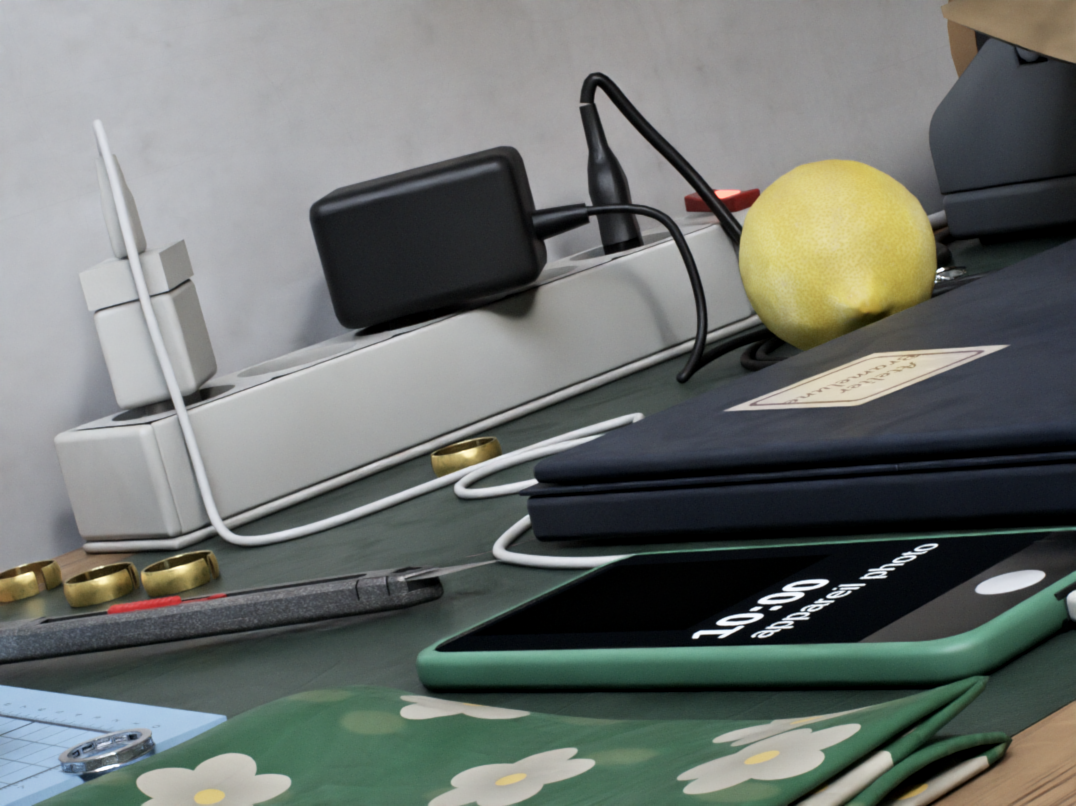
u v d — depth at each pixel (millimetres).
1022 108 1052
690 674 540
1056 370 648
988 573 538
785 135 1177
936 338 740
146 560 863
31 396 944
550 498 710
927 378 683
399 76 1051
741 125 1161
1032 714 469
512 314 954
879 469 627
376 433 915
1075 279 779
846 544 595
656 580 608
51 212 953
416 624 669
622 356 984
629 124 1122
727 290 1018
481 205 930
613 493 693
